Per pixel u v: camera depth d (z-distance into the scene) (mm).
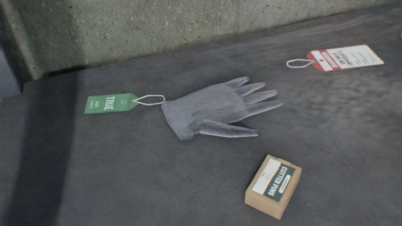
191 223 462
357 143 561
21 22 690
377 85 672
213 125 573
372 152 546
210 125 574
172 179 517
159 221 465
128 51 813
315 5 925
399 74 696
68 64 780
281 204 448
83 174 528
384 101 636
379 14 890
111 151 562
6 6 663
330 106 630
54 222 468
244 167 530
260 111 613
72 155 557
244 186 504
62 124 612
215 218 466
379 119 601
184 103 617
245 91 647
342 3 953
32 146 574
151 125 605
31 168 539
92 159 550
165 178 518
